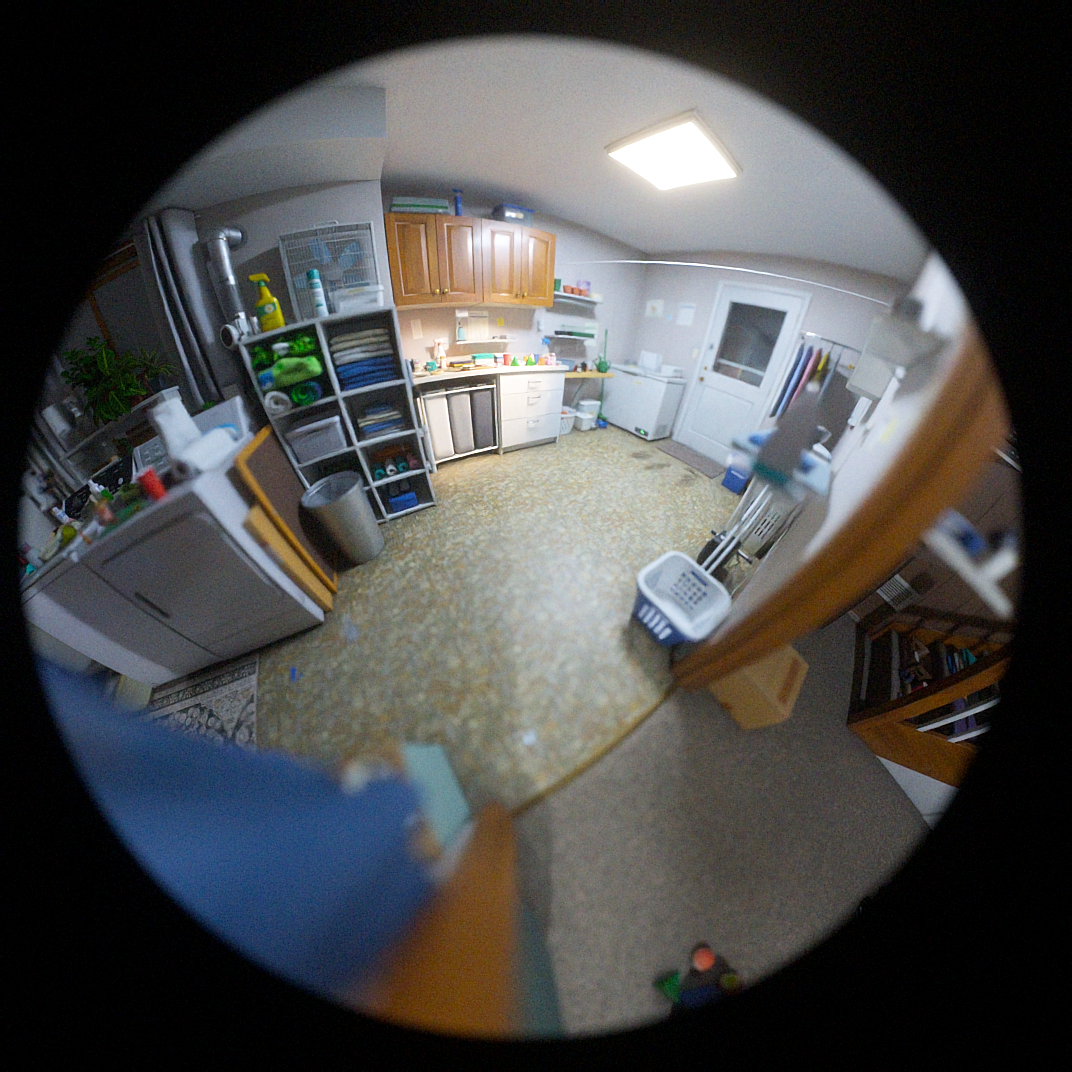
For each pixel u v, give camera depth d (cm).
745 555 146.1
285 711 75.0
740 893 28.0
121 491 37.6
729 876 34.0
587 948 25.0
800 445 41.9
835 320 94.8
